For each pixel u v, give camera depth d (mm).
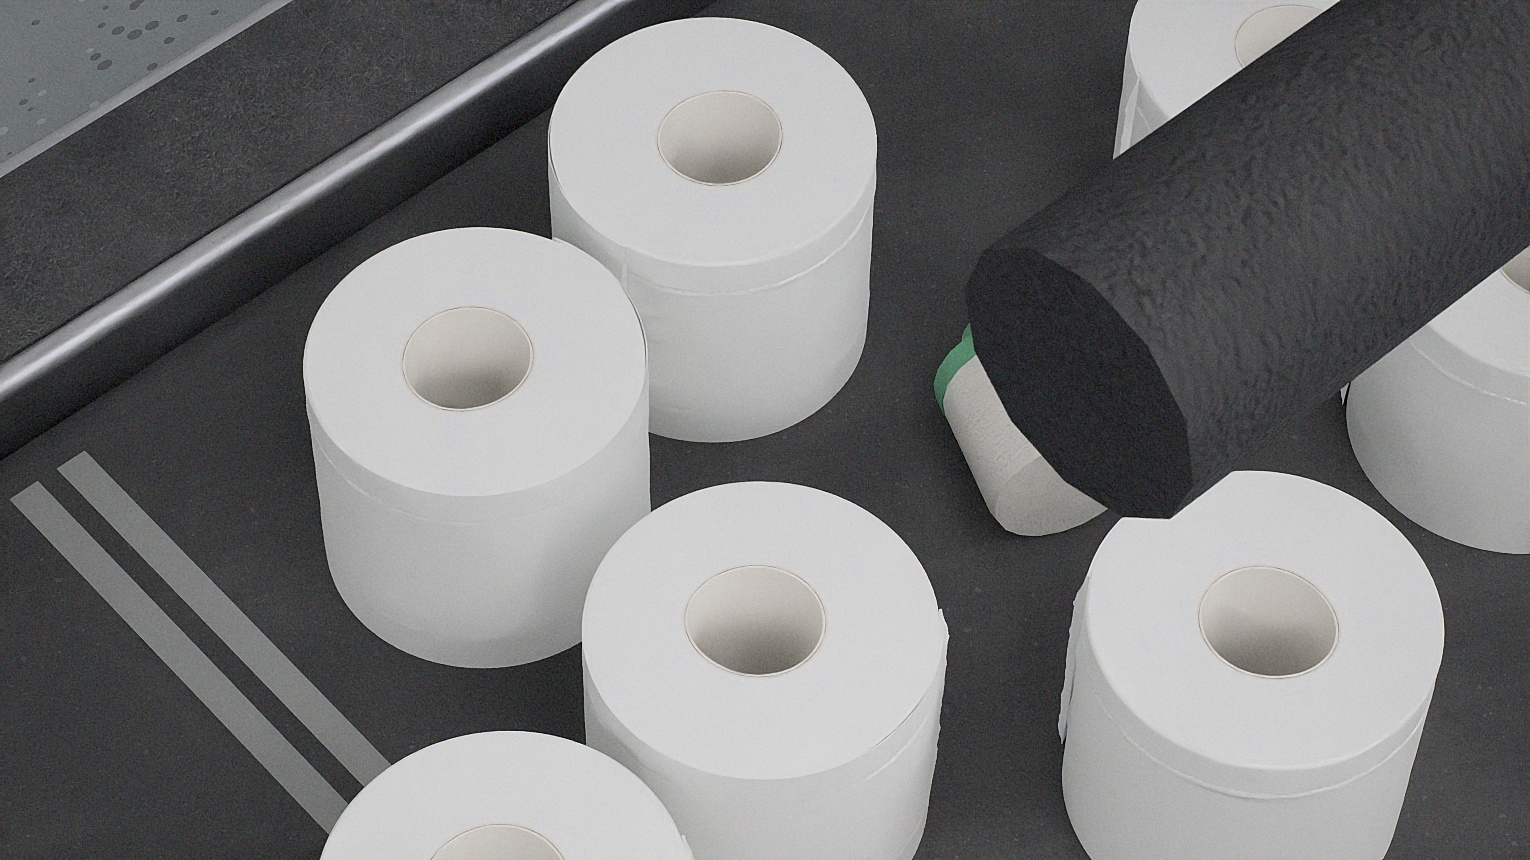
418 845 1169
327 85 1469
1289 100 436
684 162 1372
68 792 1295
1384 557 1237
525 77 1488
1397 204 432
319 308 1418
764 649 1268
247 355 1405
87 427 1389
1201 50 1365
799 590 1233
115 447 1380
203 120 1458
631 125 1341
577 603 1314
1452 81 438
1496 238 443
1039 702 1321
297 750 1306
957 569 1353
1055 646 1335
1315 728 1199
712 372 1351
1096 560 1235
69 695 1318
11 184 1438
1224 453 426
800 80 1355
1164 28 1371
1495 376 1288
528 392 1272
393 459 1255
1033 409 443
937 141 1470
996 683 1325
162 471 1374
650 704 1201
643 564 1232
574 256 1306
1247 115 435
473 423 1264
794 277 1322
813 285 1332
